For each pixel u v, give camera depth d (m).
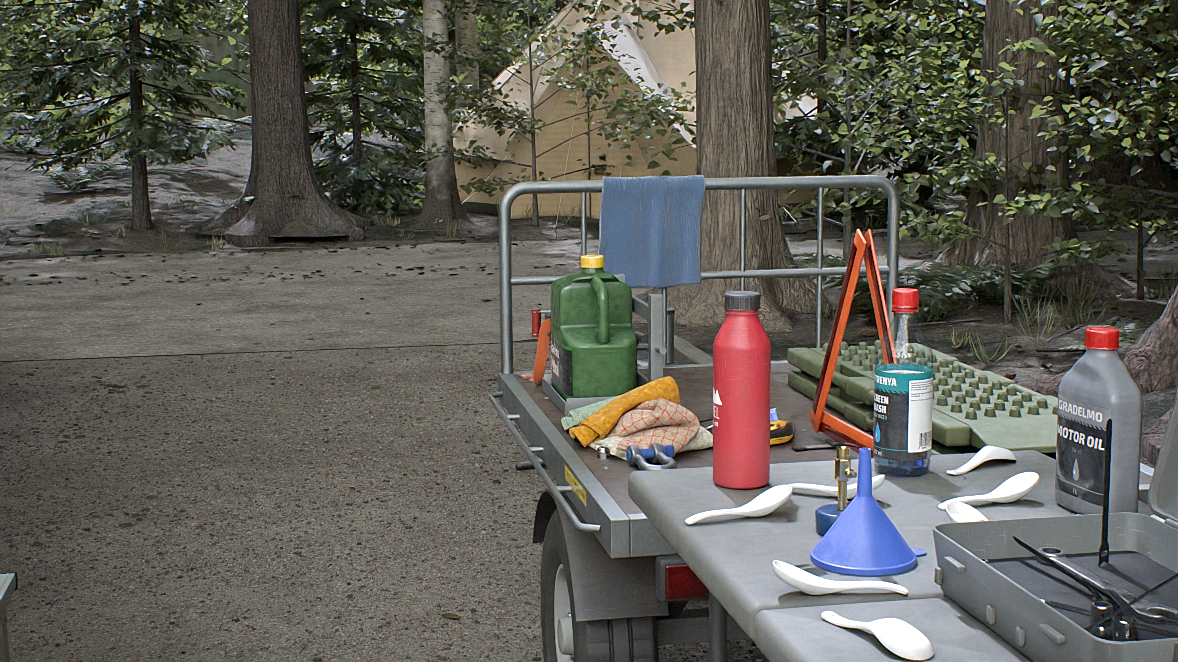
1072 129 7.790
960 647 1.504
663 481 2.138
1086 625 1.471
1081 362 1.944
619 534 2.440
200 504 4.968
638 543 2.447
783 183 3.731
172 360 7.598
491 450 5.683
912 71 10.001
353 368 7.348
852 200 8.160
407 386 6.886
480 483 5.214
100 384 6.976
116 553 4.462
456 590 4.113
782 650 1.527
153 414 6.350
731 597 1.697
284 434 5.968
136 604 4.021
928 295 8.212
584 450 2.902
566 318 3.282
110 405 6.535
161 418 6.272
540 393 3.441
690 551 1.866
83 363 7.534
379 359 7.584
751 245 8.795
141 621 3.893
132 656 3.654
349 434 5.960
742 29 8.700
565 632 3.016
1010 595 1.486
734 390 2.071
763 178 3.725
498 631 3.789
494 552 4.445
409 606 3.990
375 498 5.035
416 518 4.793
